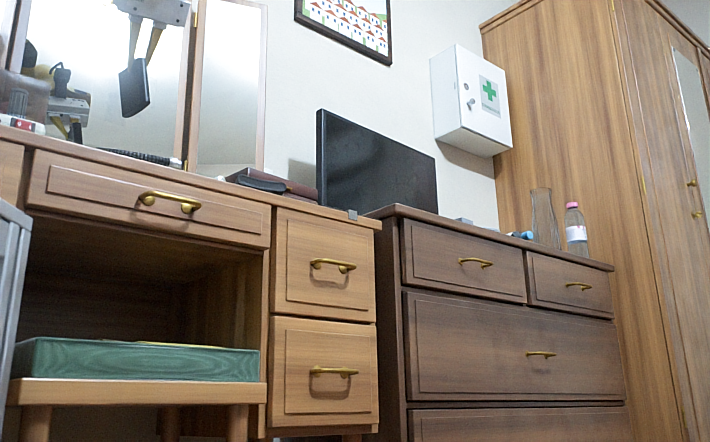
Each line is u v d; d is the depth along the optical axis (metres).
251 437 1.029
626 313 1.933
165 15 1.175
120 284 1.316
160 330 1.350
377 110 2.058
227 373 0.976
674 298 1.899
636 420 1.849
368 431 1.172
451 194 2.220
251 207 1.093
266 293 1.094
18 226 0.624
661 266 1.895
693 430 1.762
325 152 1.620
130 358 0.871
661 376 1.819
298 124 1.802
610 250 2.012
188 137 1.541
